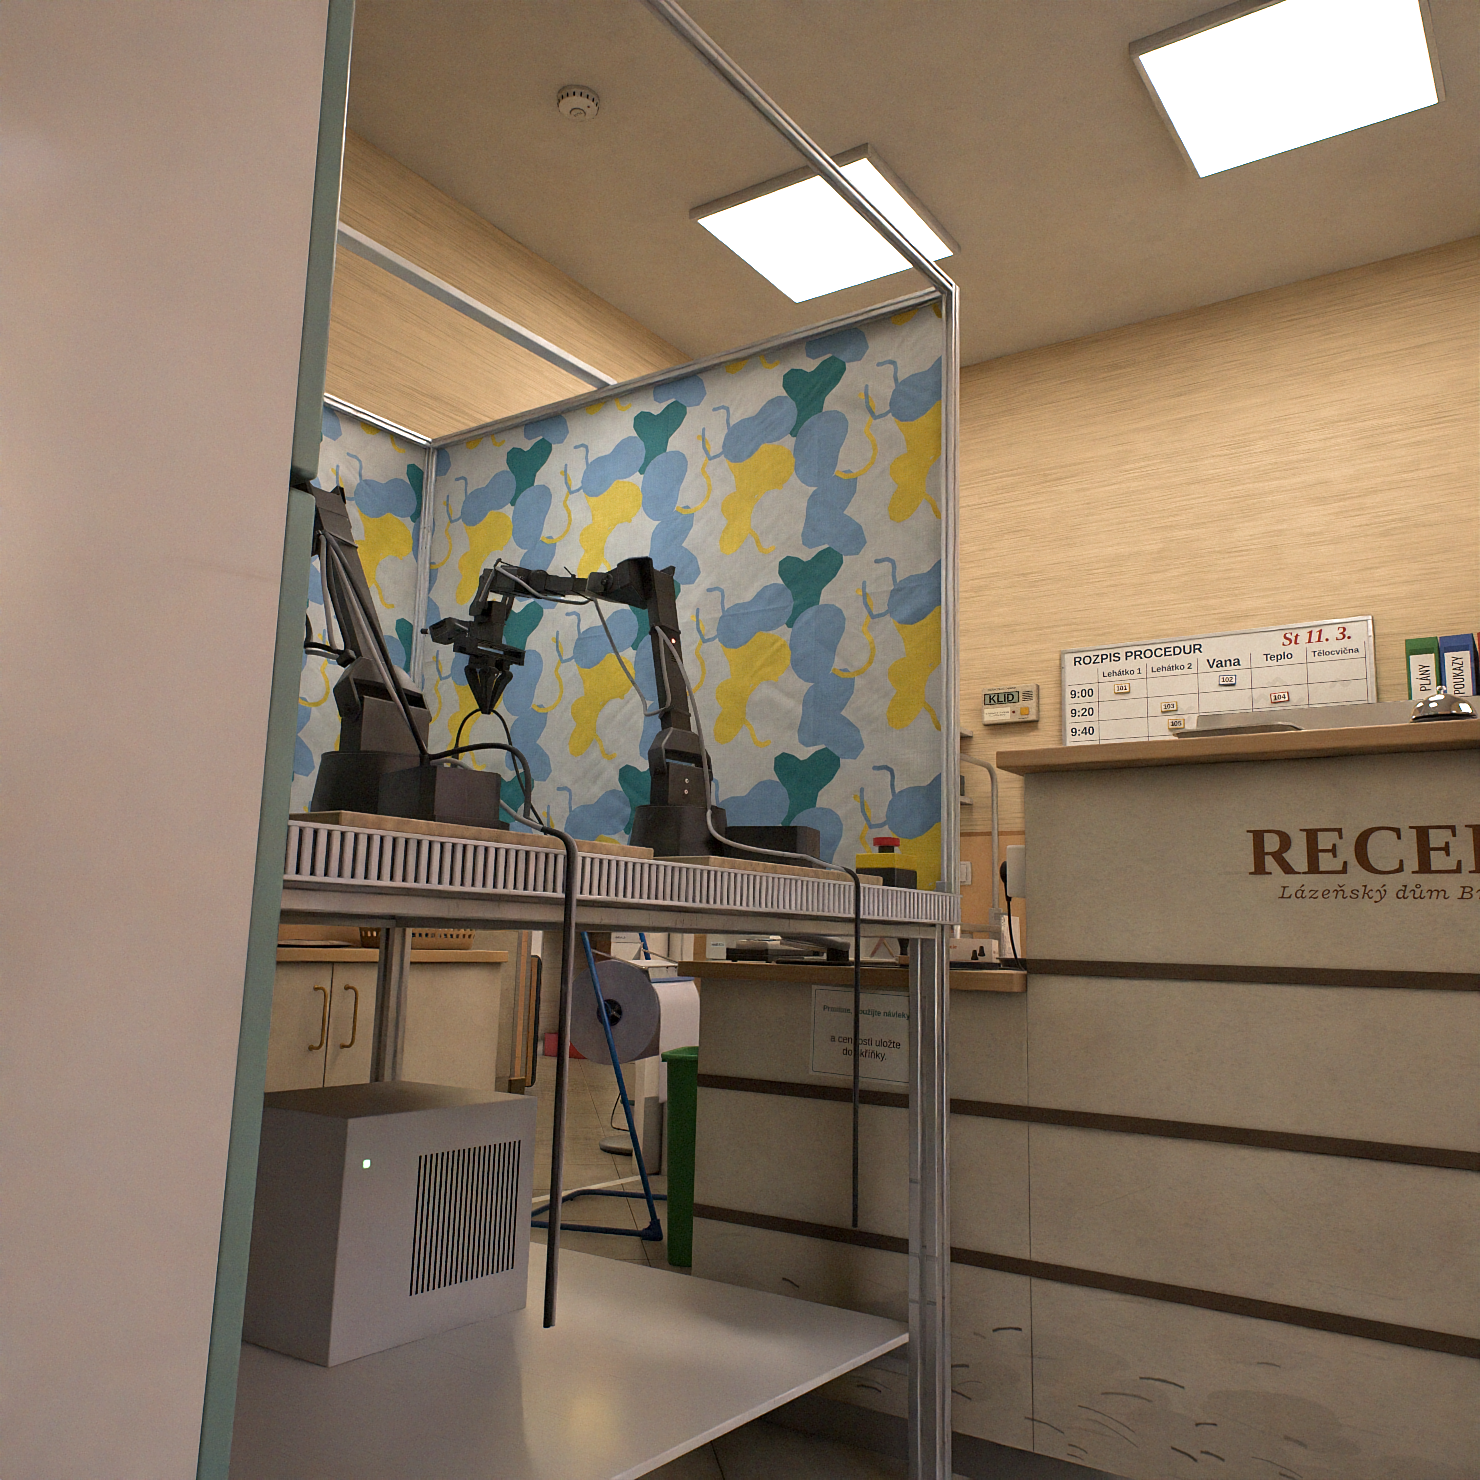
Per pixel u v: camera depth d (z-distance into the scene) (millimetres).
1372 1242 1652
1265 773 1811
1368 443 3893
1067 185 3609
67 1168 415
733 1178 2201
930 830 1970
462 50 3133
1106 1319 1821
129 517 448
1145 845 1890
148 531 453
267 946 485
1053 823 1974
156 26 471
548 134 3444
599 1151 4748
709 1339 1756
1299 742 1728
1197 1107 1795
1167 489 4221
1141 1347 1789
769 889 1455
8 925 405
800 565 2189
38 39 435
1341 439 3938
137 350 455
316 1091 1934
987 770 4343
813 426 2218
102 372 444
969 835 4429
